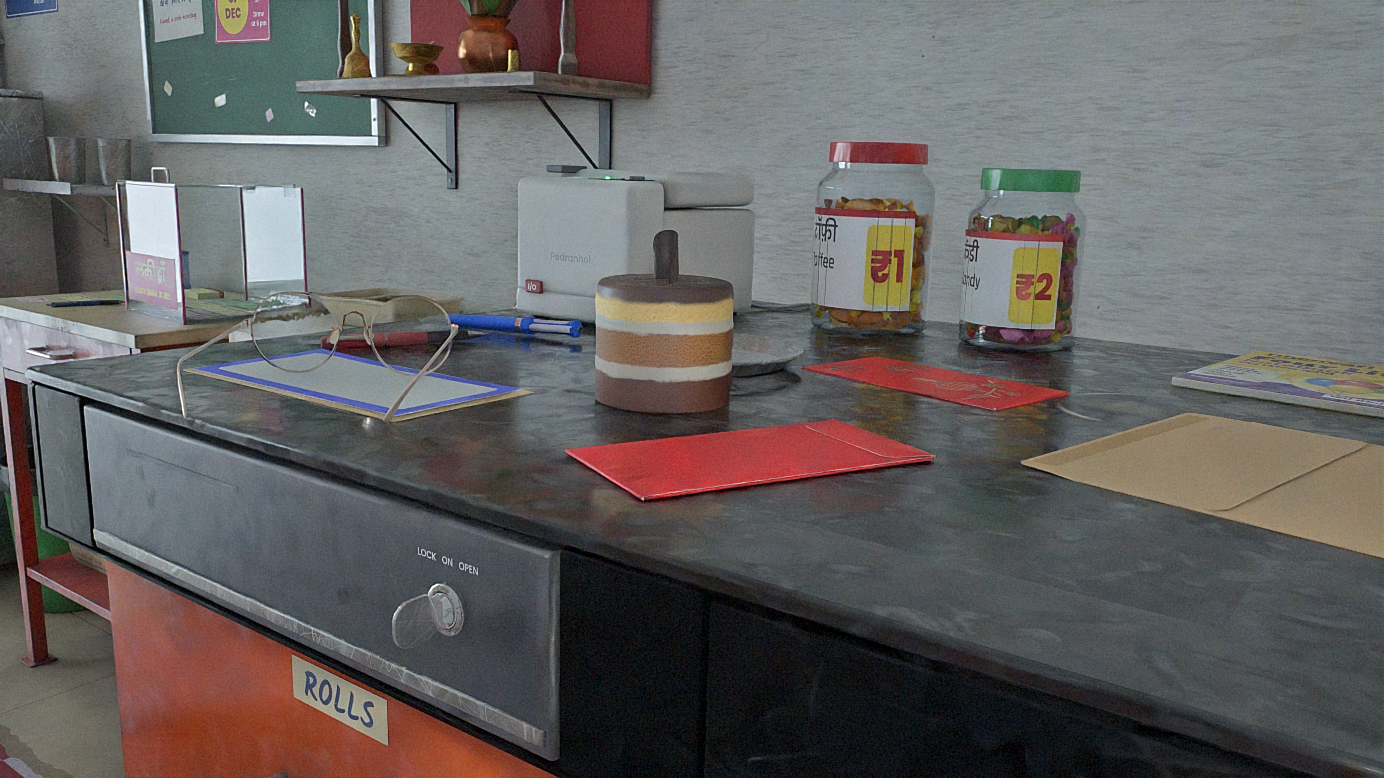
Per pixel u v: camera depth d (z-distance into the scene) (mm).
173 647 737
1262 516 470
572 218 954
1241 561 417
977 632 345
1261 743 288
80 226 2766
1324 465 557
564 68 1483
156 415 622
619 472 503
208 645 707
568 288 969
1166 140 1205
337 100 2050
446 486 483
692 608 400
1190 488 508
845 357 850
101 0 2538
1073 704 324
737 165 1548
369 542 516
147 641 759
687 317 628
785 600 375
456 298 1826
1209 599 378
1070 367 835
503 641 468
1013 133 1306
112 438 659
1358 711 300
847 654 363
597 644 433
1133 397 727
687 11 1561
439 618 481
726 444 560
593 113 1694
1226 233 1183
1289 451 583
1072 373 810
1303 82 1119
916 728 351
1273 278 1162
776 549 415
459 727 495
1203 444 601
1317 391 731
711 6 1535
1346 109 1100
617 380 642
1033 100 1286
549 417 620
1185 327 1222
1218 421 658
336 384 686
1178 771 302
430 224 1962
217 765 724
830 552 414
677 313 625
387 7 1945
